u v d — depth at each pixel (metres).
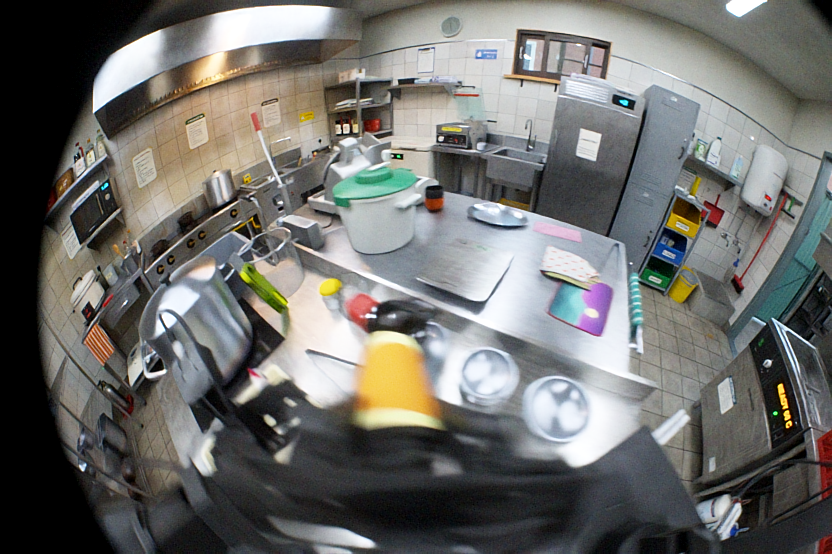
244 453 0.054
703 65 0.975
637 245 2.003
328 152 2.371
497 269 0.719
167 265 0.876
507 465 0.091
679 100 1.106
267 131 1.635
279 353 0.480
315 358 0.489
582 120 1.430
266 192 1.594
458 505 0.063
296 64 1.404
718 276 2.091
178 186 0.969
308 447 0.072
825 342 0.523
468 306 0.648
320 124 2.201
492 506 0.090
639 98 1.178
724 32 0.533
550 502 0.076
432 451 0.145
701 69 1.014
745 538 0.077
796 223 0.928
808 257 1.236
